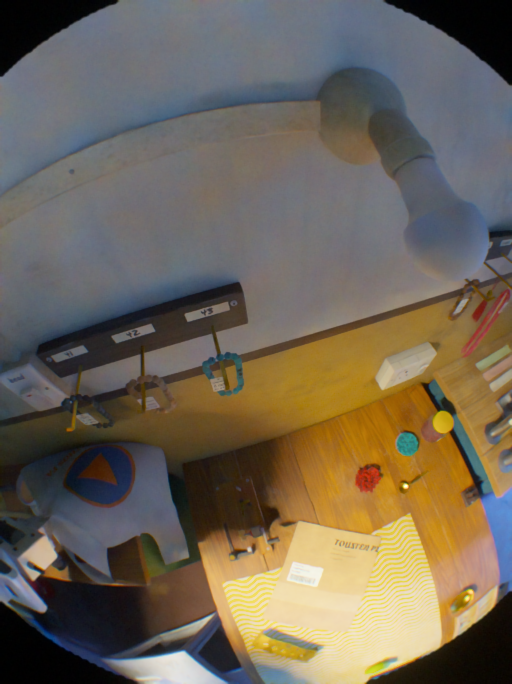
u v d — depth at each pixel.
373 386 0.635
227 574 0.500
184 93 0.133
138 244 0.213
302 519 0.571
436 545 0.459
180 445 0.582
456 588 0.348
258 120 0.152
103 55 0.088
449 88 0.136
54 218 0.169
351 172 0.209
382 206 0.245
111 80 0.108
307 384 0.509
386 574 0.445
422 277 0.354
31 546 0.182
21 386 0.259
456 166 0.215
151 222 0.202
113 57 0.093
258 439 0.689
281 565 0.505
